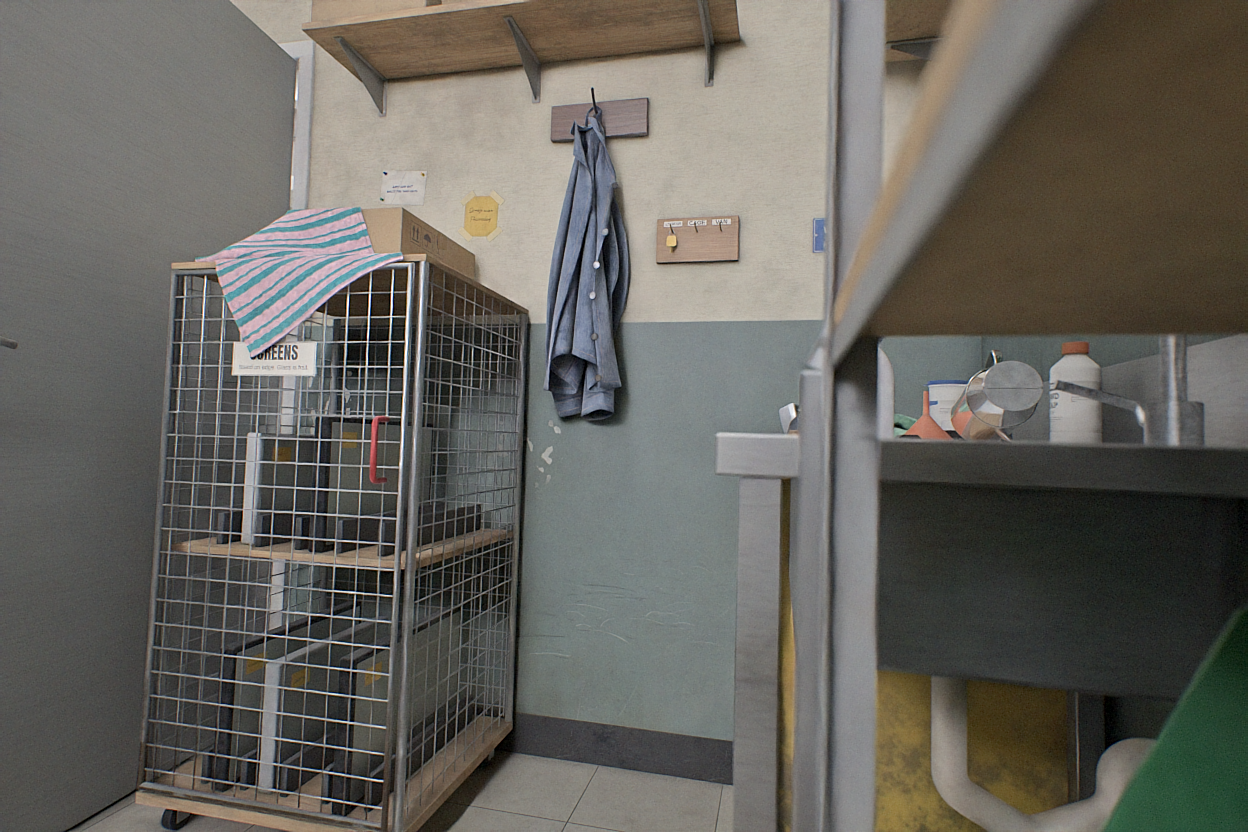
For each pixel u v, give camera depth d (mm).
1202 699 285
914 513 579
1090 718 969
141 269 1601
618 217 1851
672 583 1796
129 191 1566
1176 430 700
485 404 1950
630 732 1801
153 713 1458
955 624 567
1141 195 165
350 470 1512
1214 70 112
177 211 1702
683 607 1785
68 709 1451
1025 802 1040
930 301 287
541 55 1924
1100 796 714
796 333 1755
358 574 2016
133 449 1590
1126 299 274
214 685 1866
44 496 1387
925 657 571
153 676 1458
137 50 1581
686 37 1818
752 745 544
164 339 1670
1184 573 532
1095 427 929
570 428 1886
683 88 1862
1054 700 1038
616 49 1883
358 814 1375
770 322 1772
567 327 1720
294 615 1886
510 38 1847
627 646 1815
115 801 1587
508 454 1925
